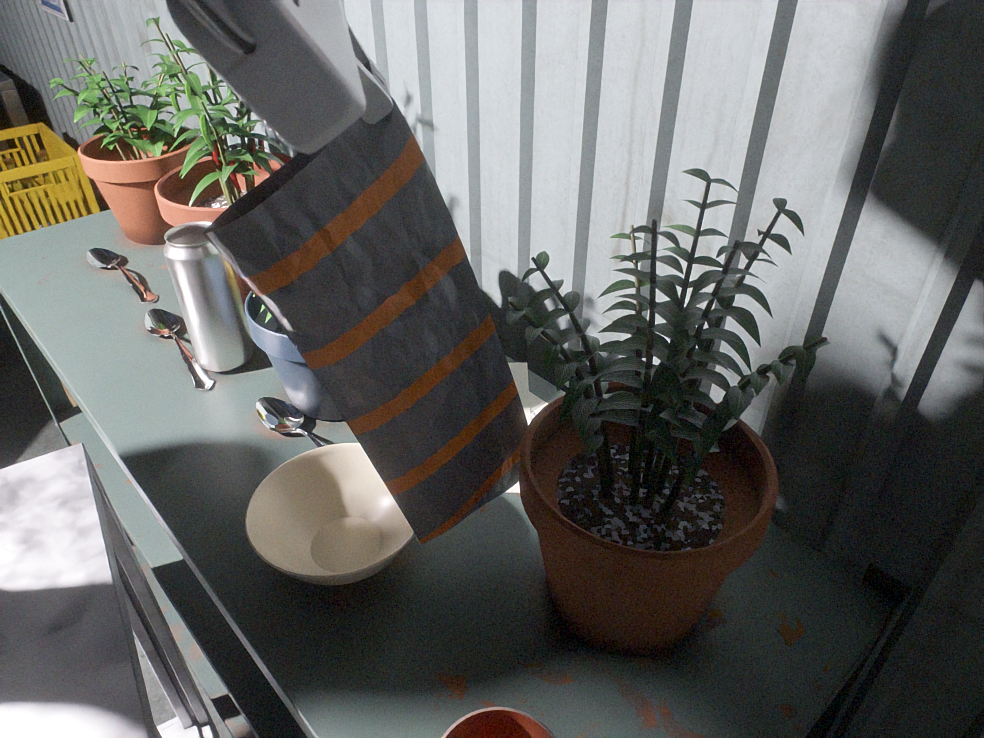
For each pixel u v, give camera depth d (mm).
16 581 719
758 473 519
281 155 969
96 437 1264
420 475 518
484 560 625
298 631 570
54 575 725
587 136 722
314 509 647
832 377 634
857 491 648
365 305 430
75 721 605
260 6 253
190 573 1029
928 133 500
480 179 889
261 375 842
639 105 670
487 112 830
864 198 550
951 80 477
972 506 576
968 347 538
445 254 453
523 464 505
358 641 563
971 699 662
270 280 390
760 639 562
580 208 768
